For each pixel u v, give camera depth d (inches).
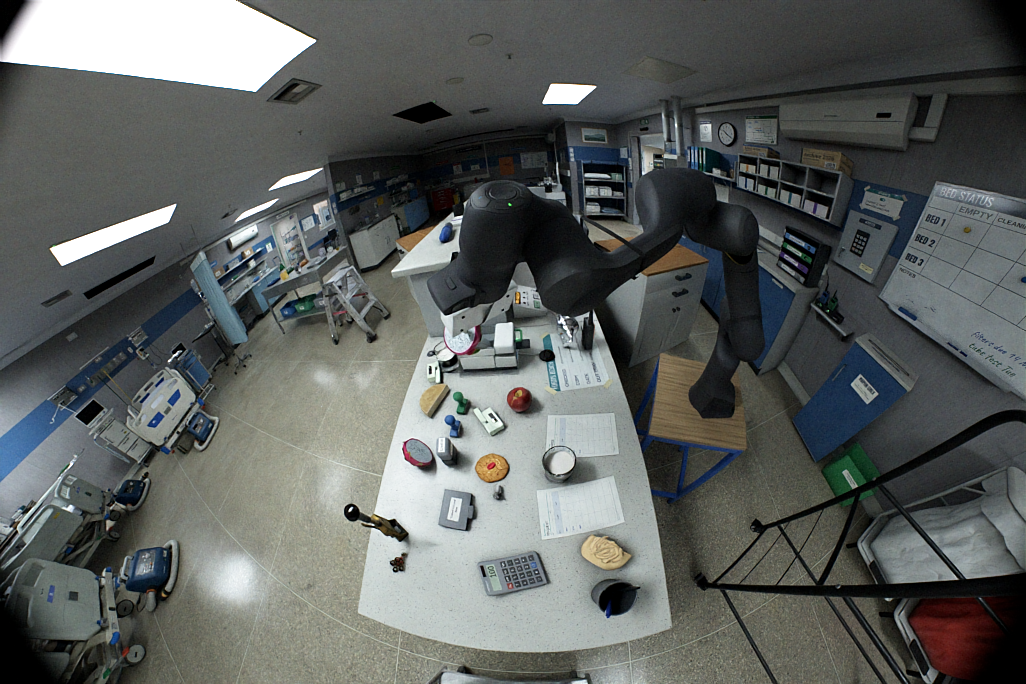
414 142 187.87
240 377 80.52
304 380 77.98
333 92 36.73
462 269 13.56
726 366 20.97
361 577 24.21
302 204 205.68
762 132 34.86
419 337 94.09
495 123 178.85
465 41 33.98
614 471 21.89
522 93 93.52
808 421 27.99
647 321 60.91
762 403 45.41
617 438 25.15
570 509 19.26
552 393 31.99
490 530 18.17
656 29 21.44
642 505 17.76
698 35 17.57
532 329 43.20
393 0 12.10
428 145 234.36
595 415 28.23
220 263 97.81
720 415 23.61
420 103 81.32
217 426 48.36
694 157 73.97
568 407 29.90
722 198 74.18
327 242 255.69
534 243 12.39
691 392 27.59
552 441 26.30
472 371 36.63
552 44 38.89
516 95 96.73
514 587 12.39
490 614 10.19
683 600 15.94
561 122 177.11
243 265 127.77
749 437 39.51
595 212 199.68
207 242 78.94
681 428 24.56
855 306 18.76
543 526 18.11
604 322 78.60
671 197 11.46
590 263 10.96
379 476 48.11
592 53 42.54
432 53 36.91
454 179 299.39
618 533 15.94
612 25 24.65
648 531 15.14
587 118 160.22
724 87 37.01
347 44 19.12
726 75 28.97
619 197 187.24
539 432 27.57
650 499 18.03
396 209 215.30
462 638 7.81
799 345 42.08
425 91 67.23
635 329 62.48
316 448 52.44
